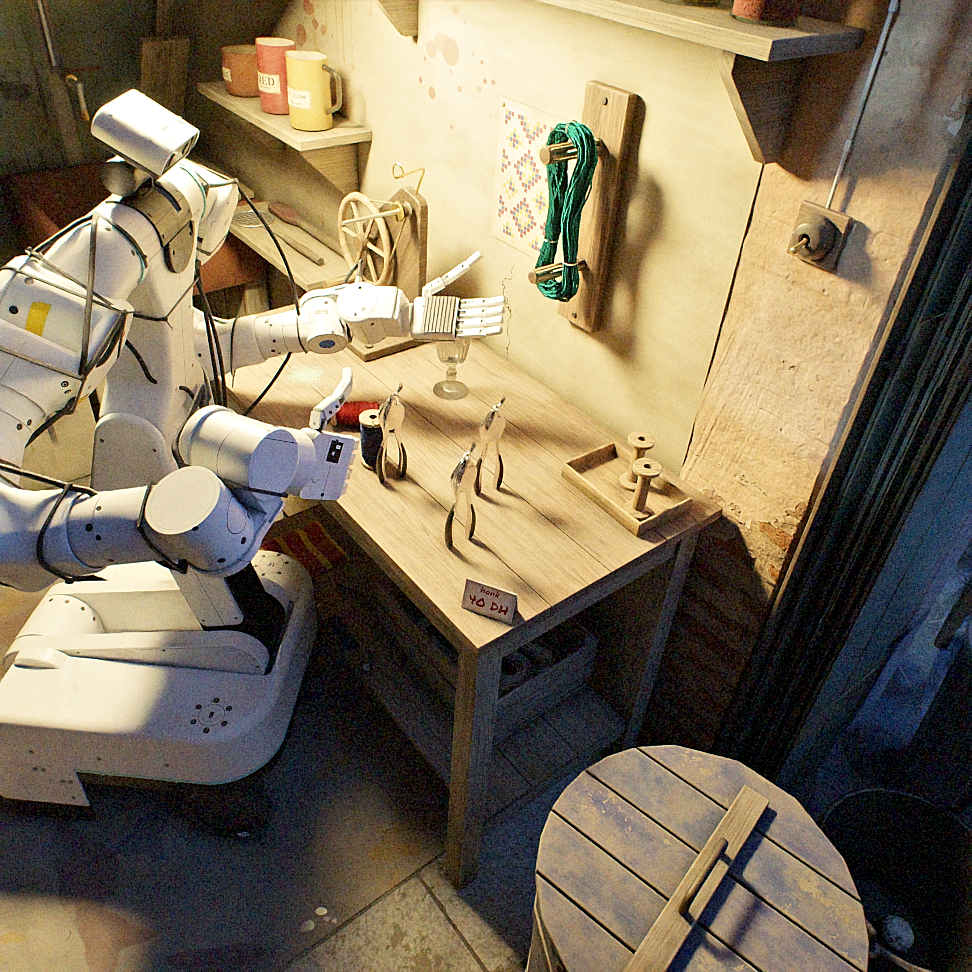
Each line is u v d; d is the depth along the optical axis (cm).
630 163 136.1
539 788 169.1
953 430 117.2
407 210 164.9
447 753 171.2
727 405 138.2
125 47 257.8
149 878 167.1
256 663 160.8
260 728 156.7
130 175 106.9
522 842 178.0
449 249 185.4
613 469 151.0
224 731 152.1
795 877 109.7
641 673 170.3
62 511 80.8
